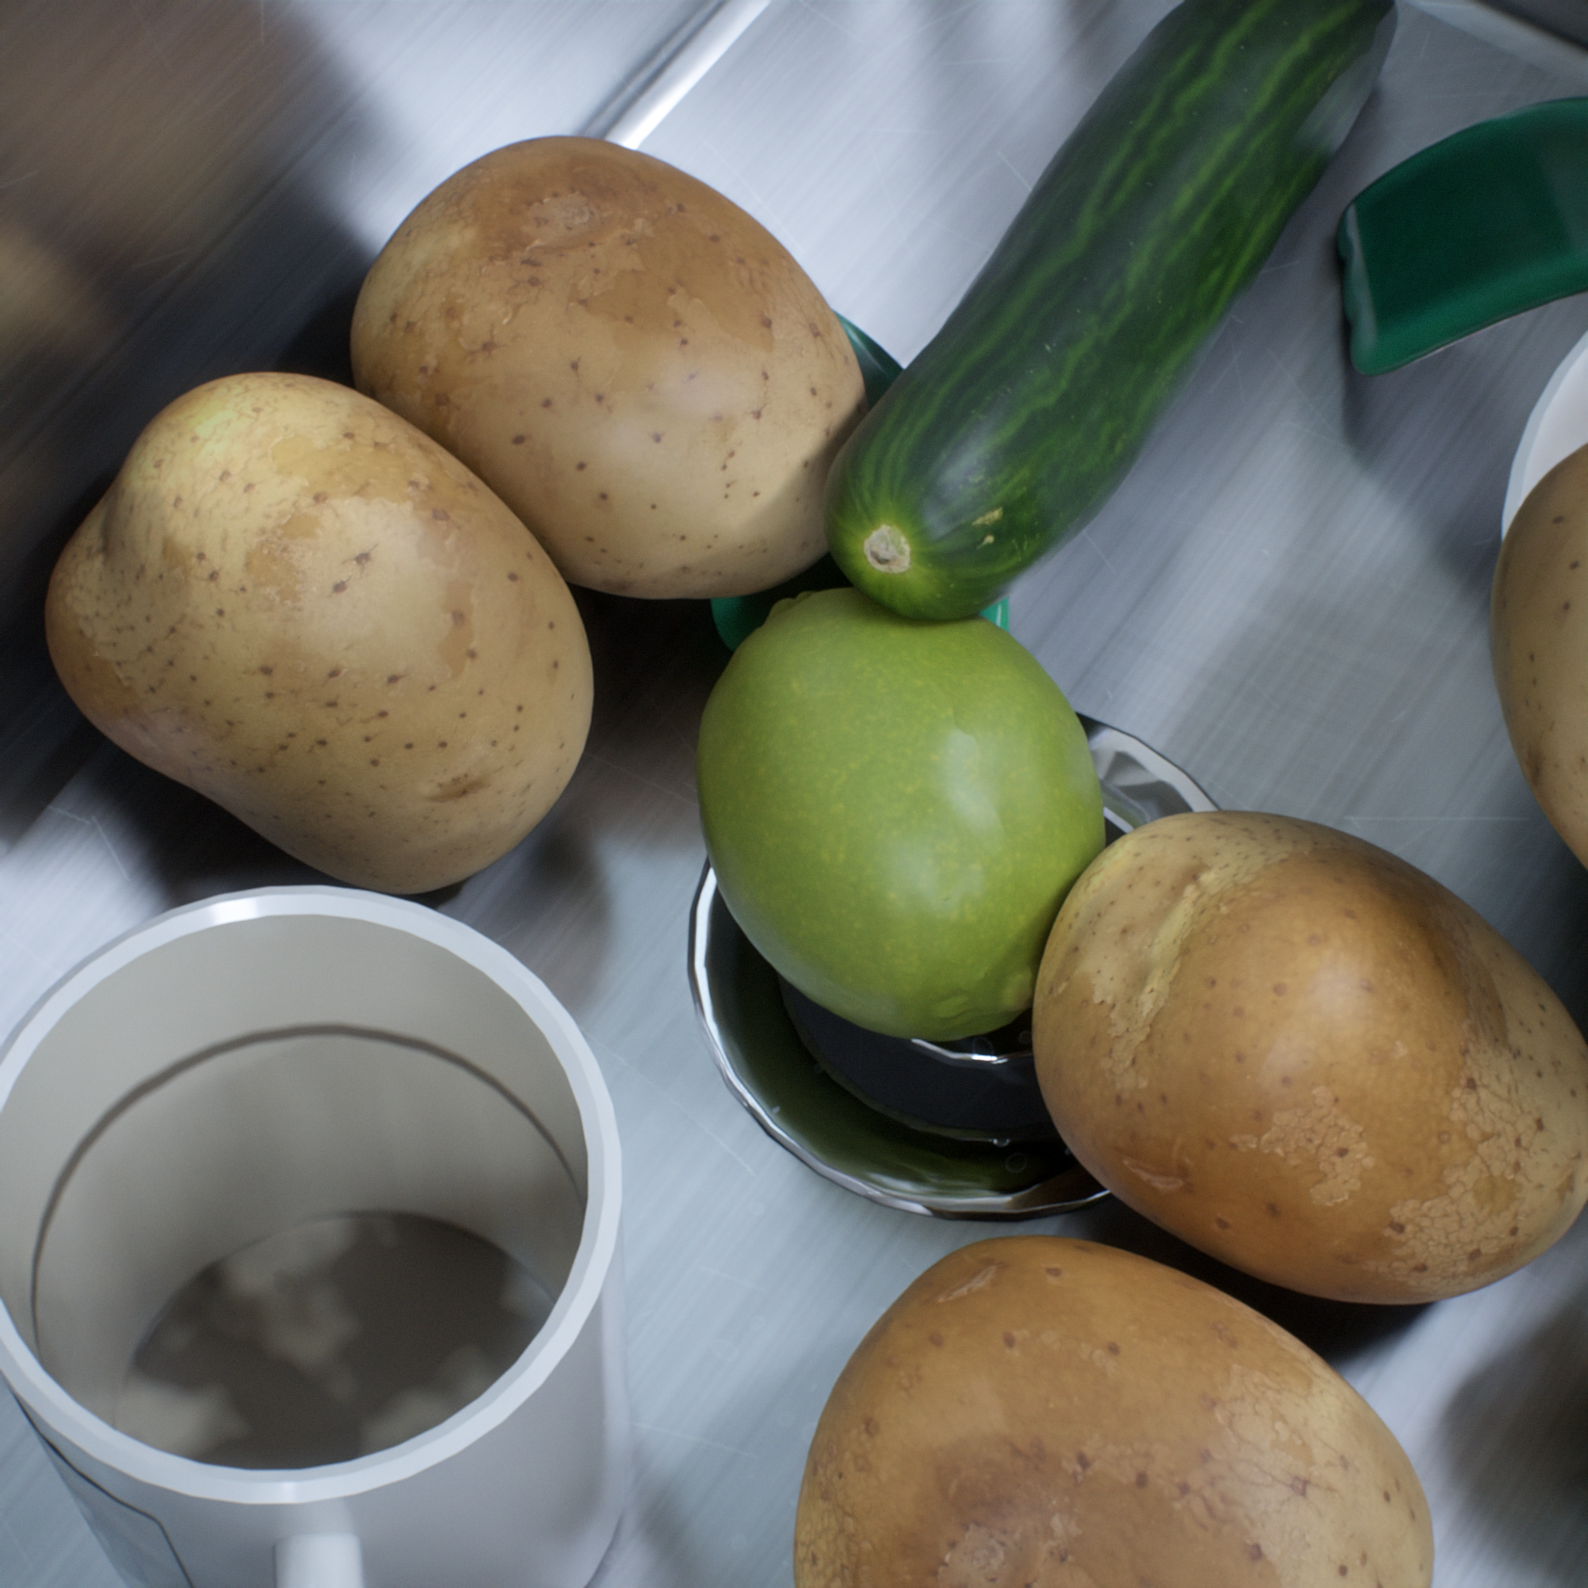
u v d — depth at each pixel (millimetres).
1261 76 589
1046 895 514
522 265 543
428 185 597
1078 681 585
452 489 517
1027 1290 473
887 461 511
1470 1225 484
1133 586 594
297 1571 423
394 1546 436
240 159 545
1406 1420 522
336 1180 519
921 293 625
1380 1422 474
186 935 453
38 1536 511
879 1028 525
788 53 652
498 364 537
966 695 514
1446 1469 518
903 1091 548
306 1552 424
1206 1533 451
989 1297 473
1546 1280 533
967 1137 544
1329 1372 473
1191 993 472
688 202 559
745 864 519
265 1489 415
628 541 544
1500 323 623
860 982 514
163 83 518
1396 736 580
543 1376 423
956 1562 456
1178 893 491
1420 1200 477
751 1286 532
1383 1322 529
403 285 550
